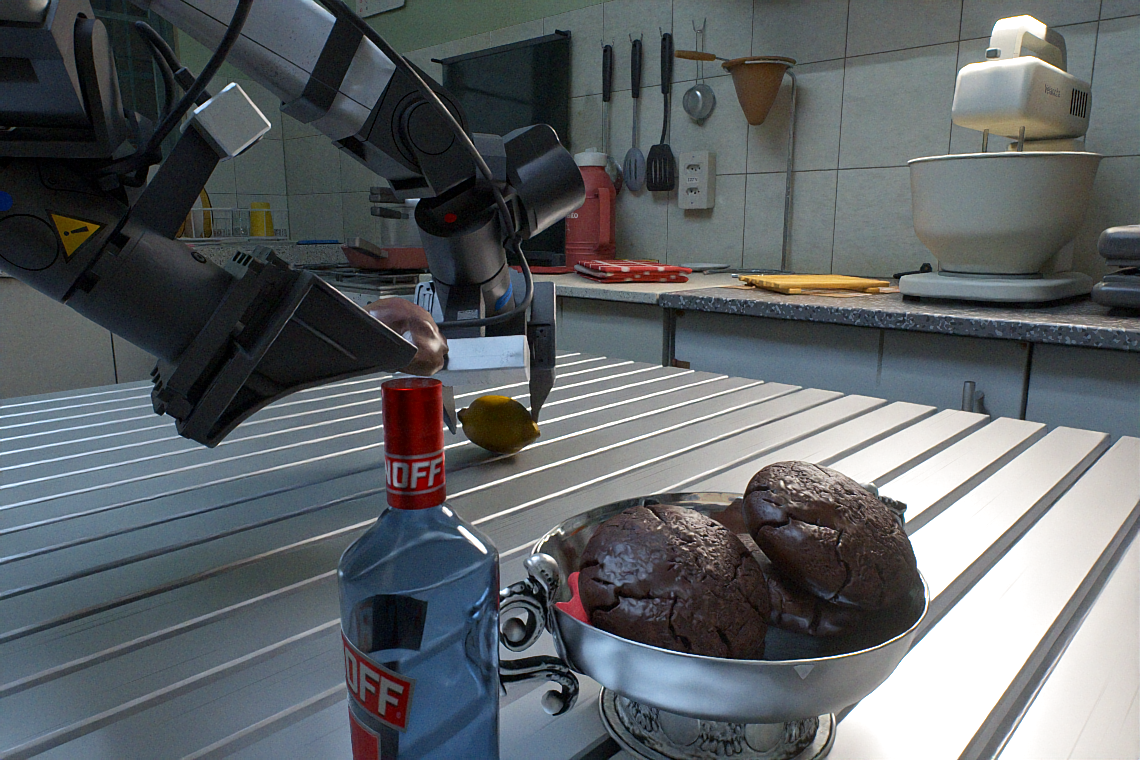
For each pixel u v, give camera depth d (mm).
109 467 641
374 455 667
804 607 287
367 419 788
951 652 362
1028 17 978
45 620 391
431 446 189
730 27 1616
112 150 356
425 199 545
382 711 188
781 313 1034
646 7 1751
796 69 1532
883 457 662
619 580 271
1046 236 953
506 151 542
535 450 682
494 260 560
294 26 462
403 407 185
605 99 1830
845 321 975
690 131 1718
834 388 1036
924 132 1386
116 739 301
